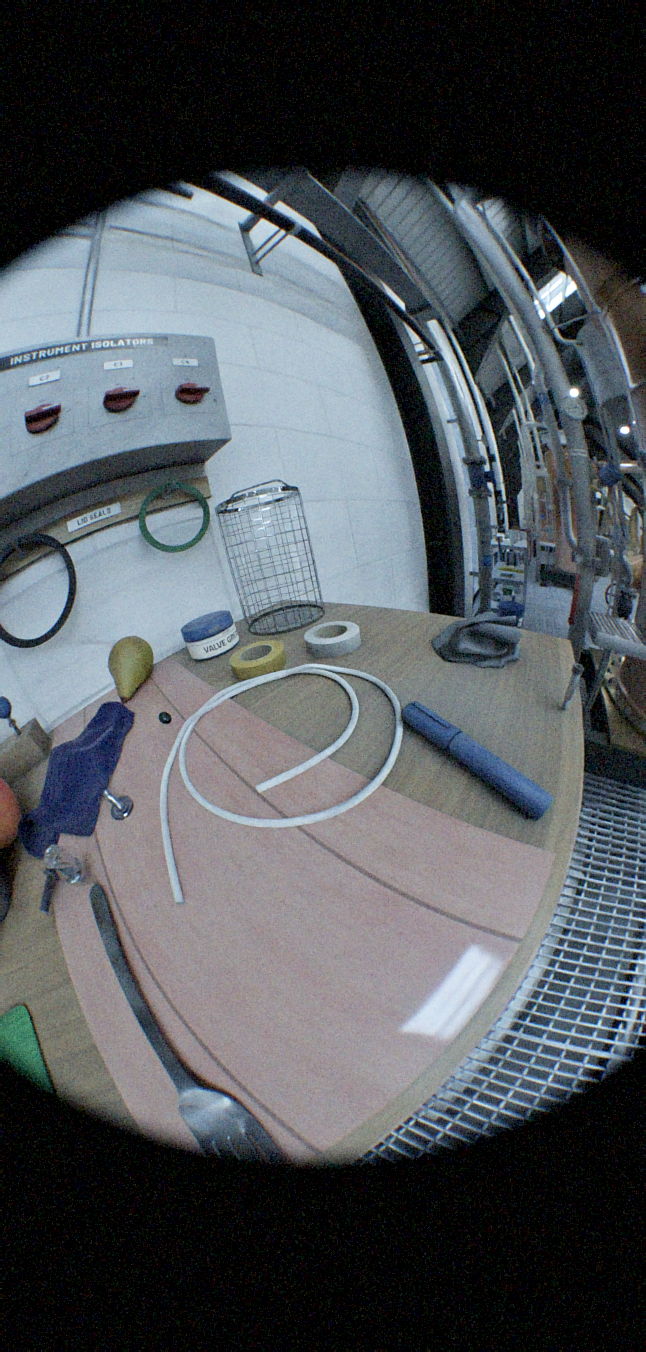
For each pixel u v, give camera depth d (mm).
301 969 56
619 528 391
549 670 193
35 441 94
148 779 176
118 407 154
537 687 180
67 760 174
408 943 60
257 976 52
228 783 168
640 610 428
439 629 316
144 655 321
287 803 147
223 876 105
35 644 229
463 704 192
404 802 132
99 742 207
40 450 108
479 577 1776
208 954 61
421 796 134
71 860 81
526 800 95
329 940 69
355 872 101
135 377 142
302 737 200
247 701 258
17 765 171
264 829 132
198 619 397
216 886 99
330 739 193
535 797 91
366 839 117
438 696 208
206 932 73
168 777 175
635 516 6013
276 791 157
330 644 295
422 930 64
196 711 255
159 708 274
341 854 112
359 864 105
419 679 235
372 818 128
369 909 81
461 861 90
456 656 247
